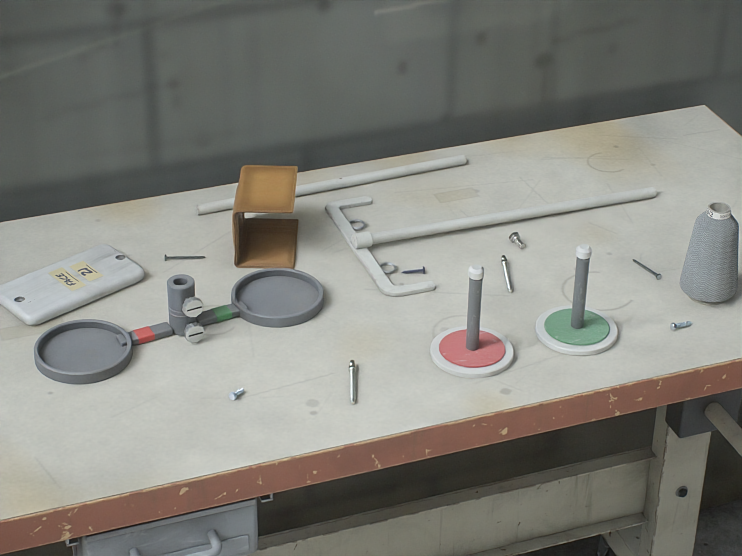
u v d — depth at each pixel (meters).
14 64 2.005
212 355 1.841
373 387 1.796
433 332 1.883
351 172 2.185
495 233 2.063
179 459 1.690
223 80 2.113
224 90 2.121
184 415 1.751
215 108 2.129
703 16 2.322
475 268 1.787
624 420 2.669
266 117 2.162
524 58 2.254
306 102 2.171
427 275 1.981
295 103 2.166
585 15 2.253
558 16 2.239
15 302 1.897
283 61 2.129
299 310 1.907
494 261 2.009
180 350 1.848
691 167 2.208
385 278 1.962
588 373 1.822
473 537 2.371
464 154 2.230
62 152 2.086
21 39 1.992
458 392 1.790
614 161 2.219
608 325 1.884
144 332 1.857
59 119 2.062
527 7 2.215
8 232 2.049
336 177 2.173
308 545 2.268
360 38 2.151
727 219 1.888
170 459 1.690
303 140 2.199
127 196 2.150
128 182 2.140
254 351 1.848
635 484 2.432
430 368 1.826
